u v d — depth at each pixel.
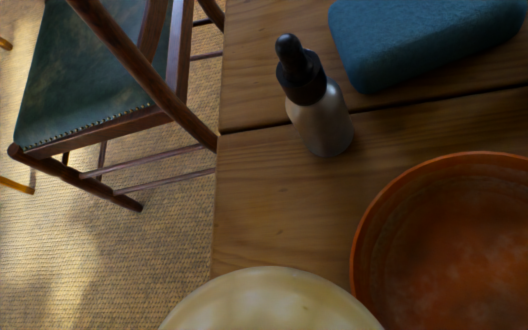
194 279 1.125
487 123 0.230
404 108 0.251
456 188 0.219
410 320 0.205
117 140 1.408
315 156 0.260
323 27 0.293
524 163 0.197
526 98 0.228
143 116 0.798
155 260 1.189
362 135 0.254
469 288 0.201
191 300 0.127
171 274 1.155
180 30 0.847
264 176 0.268
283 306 0.113
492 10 0.218
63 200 1.398
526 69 0.233
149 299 1.152
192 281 1.125
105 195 1.117
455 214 0.215
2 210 1.485
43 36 0.954
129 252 1.230
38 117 0.861
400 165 0.239
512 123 0.226
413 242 0.217
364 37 0.237
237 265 0.253
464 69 0.246
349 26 0.244
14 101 1.686
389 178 0.239
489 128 0.229
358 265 0.208
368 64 0.233
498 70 0.238
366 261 0.215
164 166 1.298
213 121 1.293
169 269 1.163
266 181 0.266
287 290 0.120
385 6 0.240
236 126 0.289
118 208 1.303
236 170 0.277
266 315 0.108
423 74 0.254
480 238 0.207
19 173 1.522
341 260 0.232
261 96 0.291
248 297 0.118
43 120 0.856
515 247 0.200
